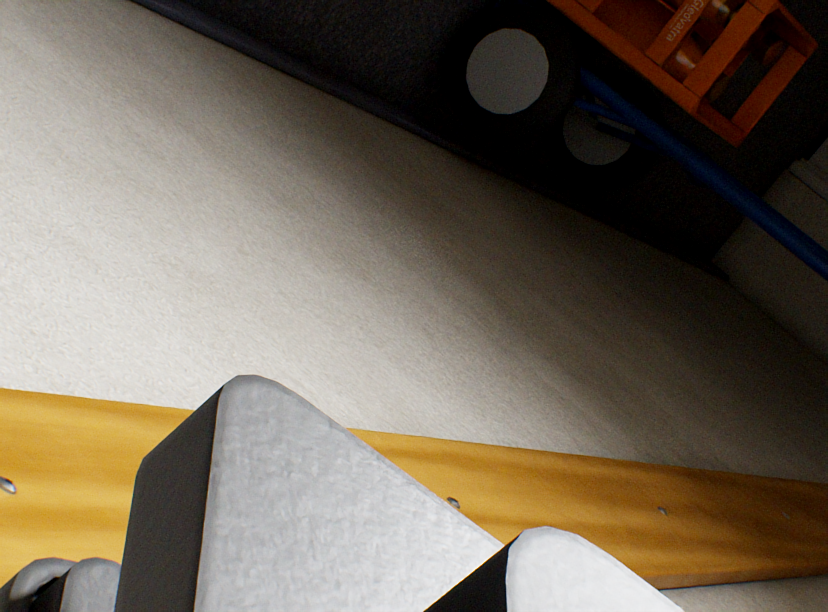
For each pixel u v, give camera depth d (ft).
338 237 6.293
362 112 9.339
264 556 0.255
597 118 11.224
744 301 15.233
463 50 10.029
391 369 5.230
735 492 6.849
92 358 3.665
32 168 4.510
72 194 4.553
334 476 0.279
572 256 10.129
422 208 8.037
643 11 10.417
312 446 0.280
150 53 6.822
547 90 9.860
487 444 4.925
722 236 15.636
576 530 4.782
